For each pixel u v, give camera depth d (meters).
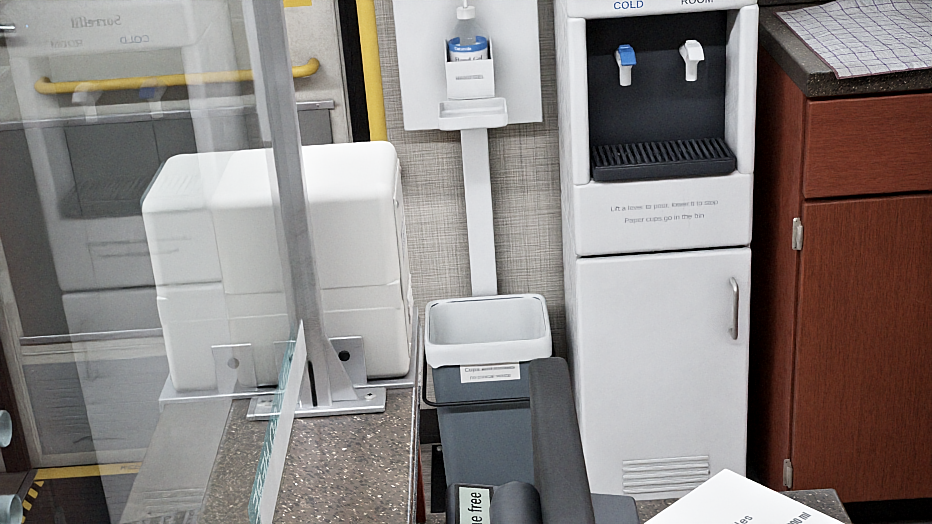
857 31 2.137
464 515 1.173
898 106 2.004
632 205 2.187
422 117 2.404
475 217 2.495
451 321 2.565
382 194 0.993
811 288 2.132
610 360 2.310
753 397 2.552
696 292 2.256
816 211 2.075
